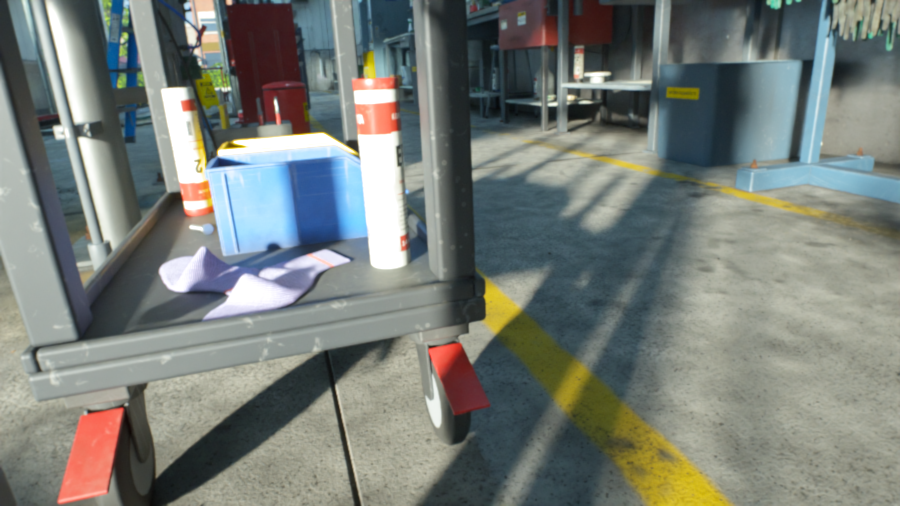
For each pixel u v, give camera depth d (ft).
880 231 4.413
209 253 2.244
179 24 9.609
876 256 3.879
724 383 2.470
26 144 1.409
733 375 2.527
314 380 2.676
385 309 1.833
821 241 4.251
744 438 2.103
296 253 2.524
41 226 1.466
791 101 7.391
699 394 2.400
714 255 4.072
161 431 2.329
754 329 2.941
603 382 2.535
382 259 2.260
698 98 7.213
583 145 9.765
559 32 10.783
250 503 1.908
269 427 2.328
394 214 2.202
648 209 5.410
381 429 2.283
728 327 2.980
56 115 27.650
